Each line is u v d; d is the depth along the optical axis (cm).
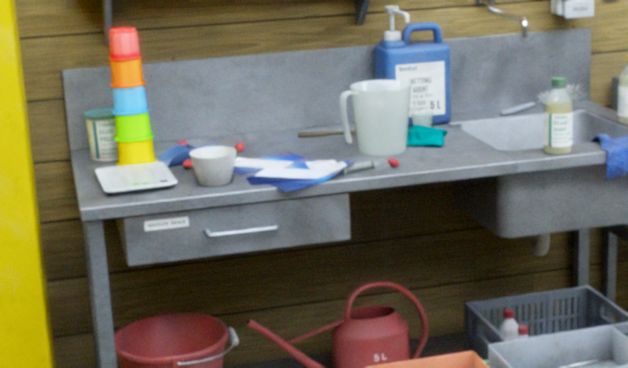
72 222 308.5
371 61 317.3
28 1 291.1
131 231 252.5
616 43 337.6
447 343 338.2
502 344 161.4
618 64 339.4
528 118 320.3
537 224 288.8
